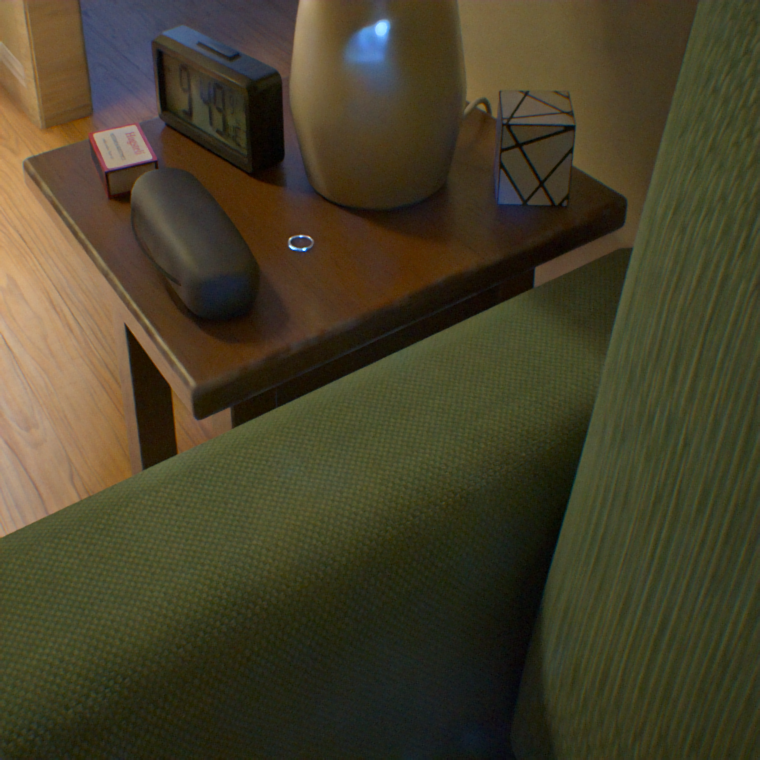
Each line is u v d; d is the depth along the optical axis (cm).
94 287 197.2
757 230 43.7
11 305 193.6
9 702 49.8
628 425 51.7
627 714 52.0
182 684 52.1
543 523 62.7
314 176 84.3
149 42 290.7
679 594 48.5
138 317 73.7
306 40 79.6
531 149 80.8
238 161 88.9
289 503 58.8
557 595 58.1
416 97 78.1
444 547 59.1
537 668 60.1
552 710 58.5
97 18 306.6
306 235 80.9
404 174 81.1
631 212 88.1
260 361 69.2
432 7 77.2
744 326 44.3
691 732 48.0
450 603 60.3
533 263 80.1
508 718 69.0
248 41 288.5
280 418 64.9
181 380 68.5
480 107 102.3
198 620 53.5
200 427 165.3
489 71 99.8
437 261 77.4
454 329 71.8
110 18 306.2
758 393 43.8
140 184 79.2
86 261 81.8
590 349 68.6
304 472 60.7
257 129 86.3
